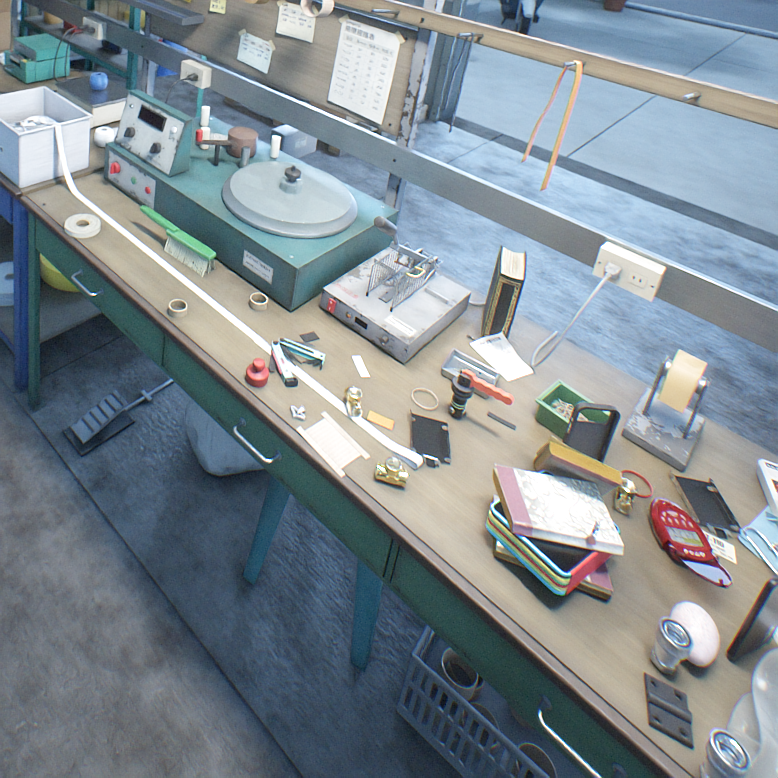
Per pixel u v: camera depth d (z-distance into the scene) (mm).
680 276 1405
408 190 3934
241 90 2299
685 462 1260
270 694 1530
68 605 1667
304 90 2115
